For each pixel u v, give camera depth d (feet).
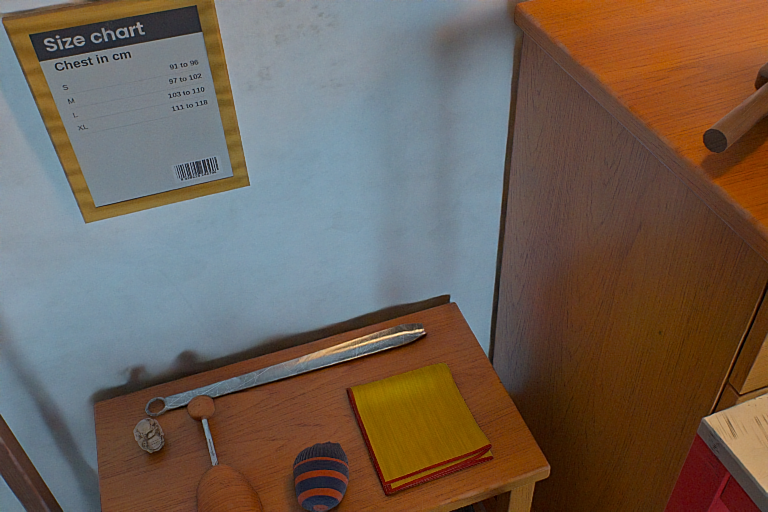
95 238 3.072
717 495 1.577
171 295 3.395
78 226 3.011
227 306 3.550
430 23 2.945
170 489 3.217
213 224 3.220
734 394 2.311
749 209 1.987
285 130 3.040
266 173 3.142
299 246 3.458
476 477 3.204
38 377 3.448
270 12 2.706
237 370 3.672
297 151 3.123
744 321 2.172
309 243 3.466
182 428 3.440
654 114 2.328
